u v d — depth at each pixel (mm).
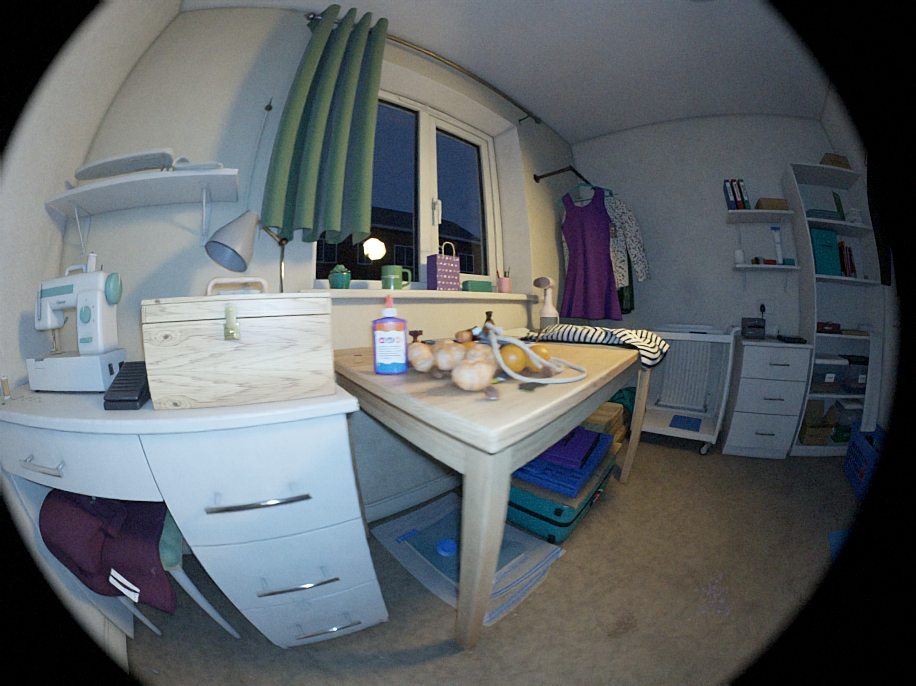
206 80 453
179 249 552
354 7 578
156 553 164
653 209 1540
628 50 706
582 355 636
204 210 543
